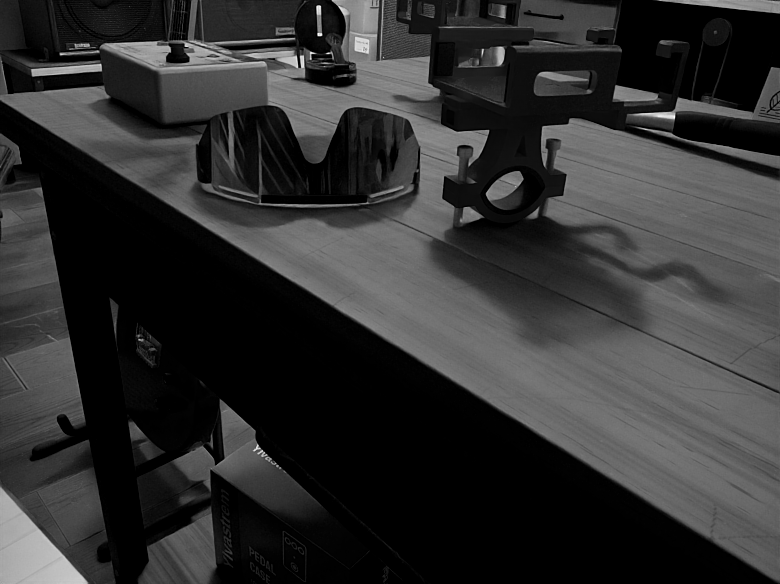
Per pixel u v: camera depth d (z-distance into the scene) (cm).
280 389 40.1
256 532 76.3
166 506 119.6
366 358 28.4
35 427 136.3
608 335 28.2
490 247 35.8
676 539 19.4
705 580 19.1
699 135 54.6
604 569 25.0
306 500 75.0
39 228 223.4
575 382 25.1
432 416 26.2
